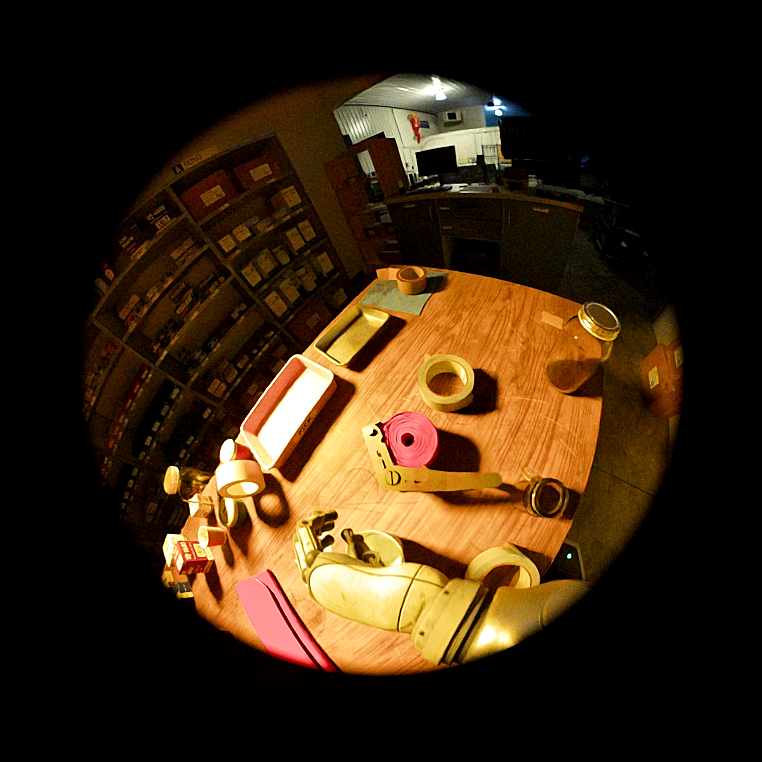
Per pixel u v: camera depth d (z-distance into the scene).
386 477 0.258
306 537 0.132
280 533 0.310
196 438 1.201
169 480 0.259
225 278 1.113
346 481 0.345
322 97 0.780
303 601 0.212
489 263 1.505
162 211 0.515
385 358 0.483
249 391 1.580
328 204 1.726
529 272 1.226
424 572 0.087
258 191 0.937
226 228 1.103
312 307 1.807
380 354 0.495
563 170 2.365
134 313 0.676
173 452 1.076
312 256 1.715
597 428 0.229
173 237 0.734
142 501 0.917
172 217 0.592
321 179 1.490
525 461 0.263
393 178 1.410
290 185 1.126
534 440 0.274
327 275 1.777
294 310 1.630
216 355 1.504
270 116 0.697
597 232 1.517
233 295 1.436
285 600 0.208
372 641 0.146
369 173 5.758
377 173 1.266
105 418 0.648
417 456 0.275
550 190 0.681
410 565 0.095
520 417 0.306
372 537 0.257
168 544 0.258
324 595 0.084
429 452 0.273
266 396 0.500
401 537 0.261
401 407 0.399
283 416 0.480
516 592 0.053
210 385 1.252
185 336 1.200
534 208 0.807
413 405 0.393
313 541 0.125
